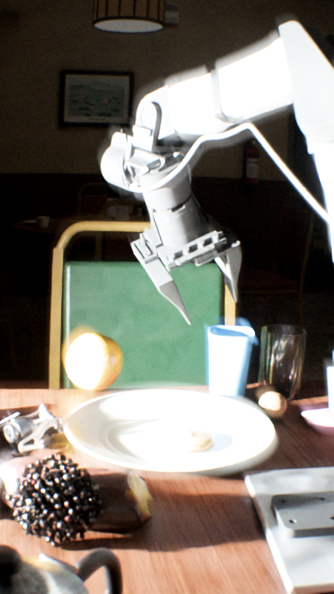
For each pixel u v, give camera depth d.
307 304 5.359
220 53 5.229
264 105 0.632
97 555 0.371
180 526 0.582
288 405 0.913
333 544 0.525
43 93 5.030
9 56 4.915
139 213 3.463
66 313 1.429
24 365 3.476
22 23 4.878
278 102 0.624
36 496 0.540
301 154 8.135
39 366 3.473
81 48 5.013
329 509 0.571
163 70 5.172
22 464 0.571
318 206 0.635
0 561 0.286
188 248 0.798
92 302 1.432
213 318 1.467
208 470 0.704
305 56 0.542
